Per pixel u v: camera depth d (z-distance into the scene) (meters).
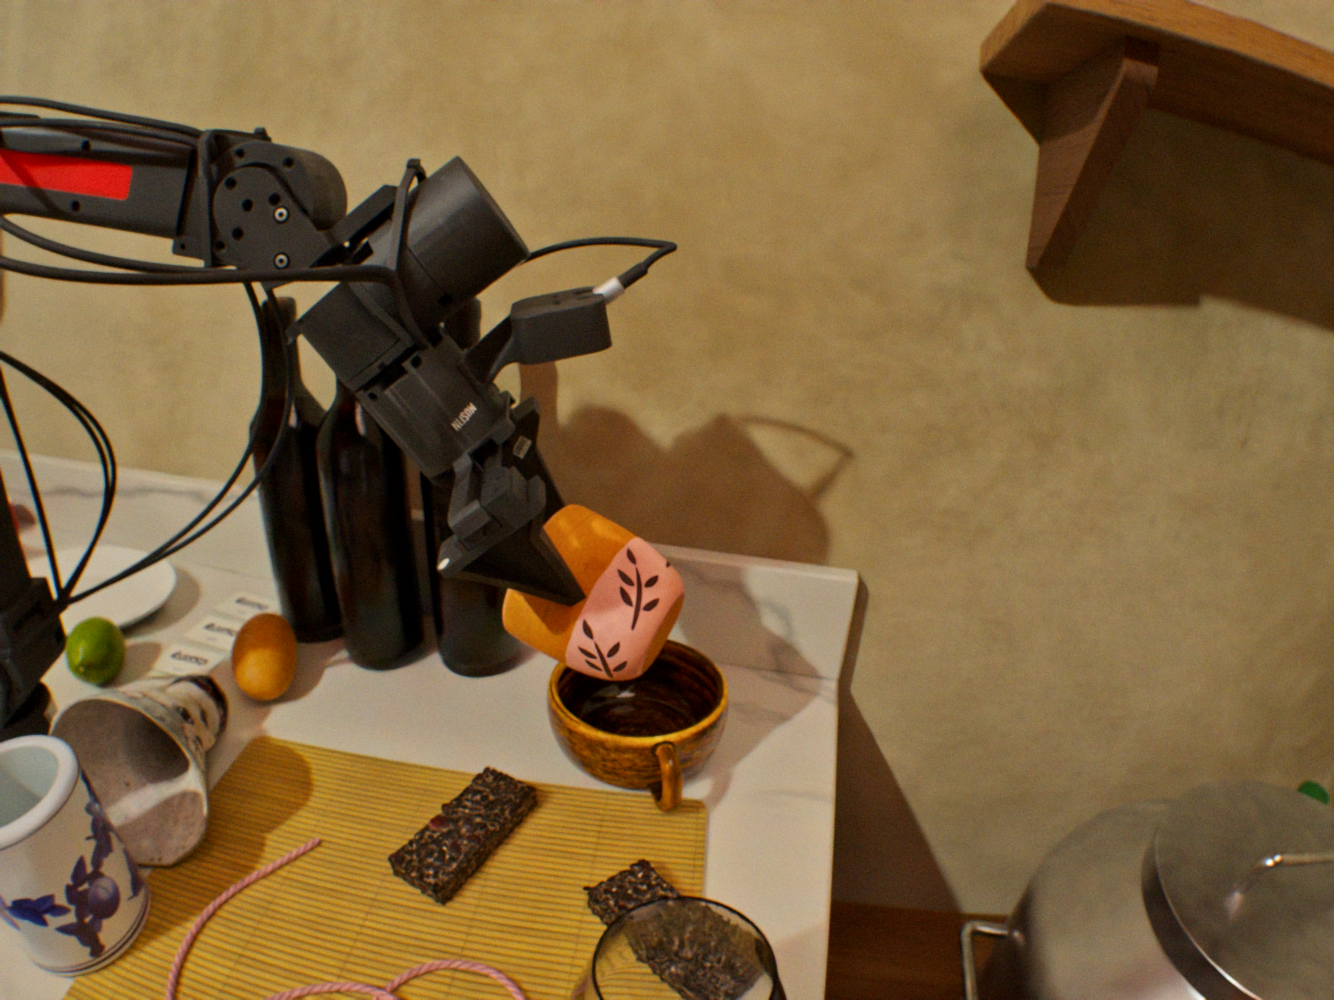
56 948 0.259
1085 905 0.386
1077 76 0.355
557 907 0.385
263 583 0.696
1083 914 0.380
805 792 0.492
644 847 0.434
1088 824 0.472
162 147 0.255
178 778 0.413
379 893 0.376
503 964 0.345
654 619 0.398
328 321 0.305
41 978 0.262
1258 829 0.371
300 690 0.546
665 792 0.435
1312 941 0.283
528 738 0.526
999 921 0.721
